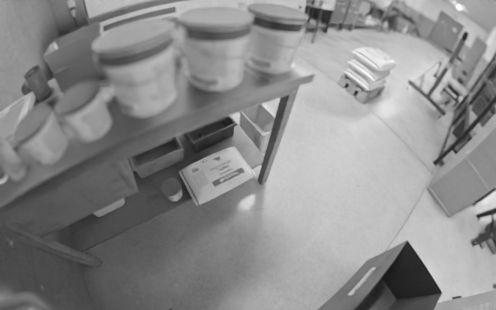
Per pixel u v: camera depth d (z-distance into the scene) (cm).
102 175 54.4
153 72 40.0
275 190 134.2
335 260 107.7
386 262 70.9
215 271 101.7
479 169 88.3
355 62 188.5
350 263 106.3
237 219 120.8
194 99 53.3
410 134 184.9
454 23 510.8
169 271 98.9
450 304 46.3
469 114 140.7
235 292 95.5
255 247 111.4
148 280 94.2
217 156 109.5
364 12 367.1
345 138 168.5
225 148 123.8
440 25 591.1
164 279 95.9
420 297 64.8
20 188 32.4
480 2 172.1
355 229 119.8
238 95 55.6
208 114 54.6
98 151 41.3
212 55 44.7
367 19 413.0
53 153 36.8
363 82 191.2
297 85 67.1
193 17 43.0
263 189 134.1
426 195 138.0
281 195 132.3
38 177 35.1
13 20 62.7
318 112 185.6
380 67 166.7
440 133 197.8
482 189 87.5
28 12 83.6
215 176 102.1
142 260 100.4
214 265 103.6
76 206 55.5
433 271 97.1
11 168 30.0
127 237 106.9
